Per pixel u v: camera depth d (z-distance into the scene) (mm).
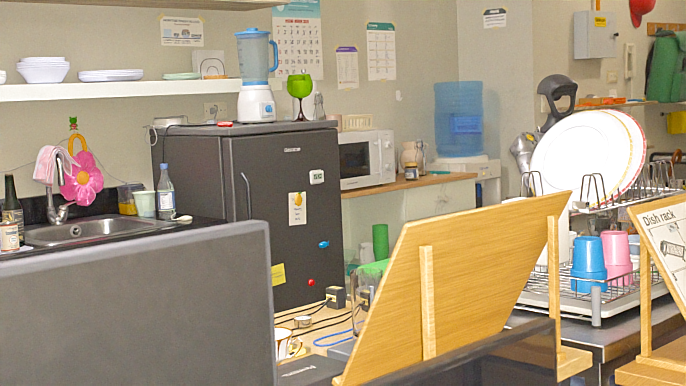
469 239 1367
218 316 1080
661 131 5513
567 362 1510
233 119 3798
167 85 3294
